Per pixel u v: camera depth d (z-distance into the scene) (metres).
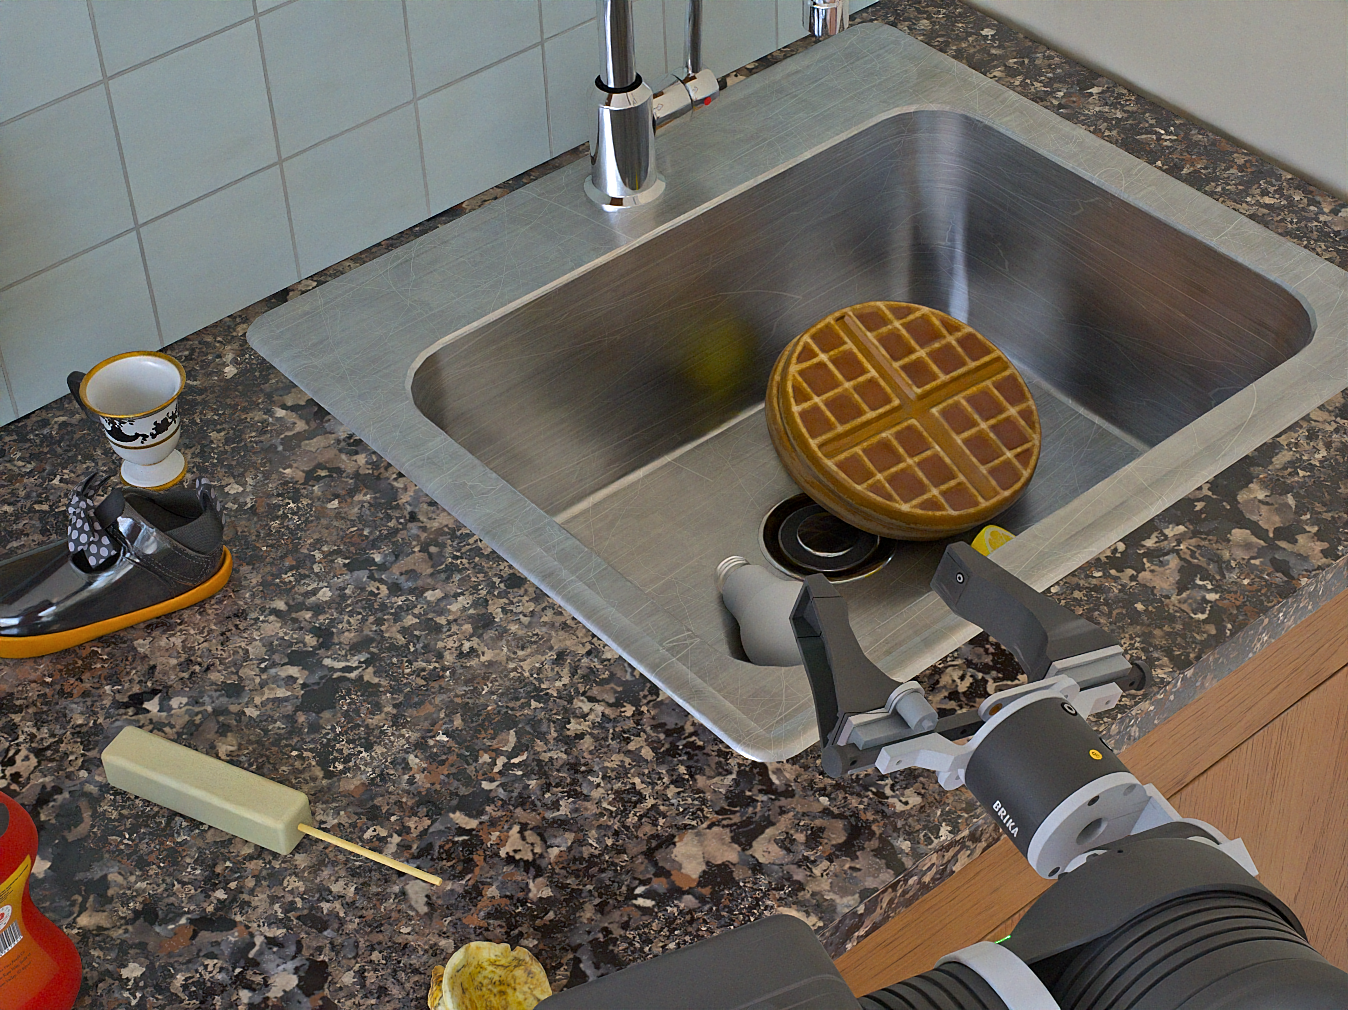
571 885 1.161
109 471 1.403
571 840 1.182
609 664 1.270
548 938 1.137
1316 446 1.378
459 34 1.516
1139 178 1.579
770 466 1.644
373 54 1.479
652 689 1.256
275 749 1.234
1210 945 0.732
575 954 1.130
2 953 1.051
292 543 1.350
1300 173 1.600
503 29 1.538
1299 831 1.579
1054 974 0.755
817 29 1.333
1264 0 1.555
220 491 1.386
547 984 1.098
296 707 1.256
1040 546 1.321
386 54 1.486
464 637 1.289
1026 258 1.663
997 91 1.660
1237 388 1.555
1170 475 1.359
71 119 1.360
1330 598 1.325
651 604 1.299
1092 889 0.761
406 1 1.475
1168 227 1.546
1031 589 1.097
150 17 1.360
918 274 1.732
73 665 1.285
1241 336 1.534
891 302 1.632
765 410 1.597
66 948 1.089
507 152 1.595
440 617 1.302
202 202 1.450
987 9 1.768
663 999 0.705
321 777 1.219
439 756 1.226
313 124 1.476
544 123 1.603
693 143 1.629
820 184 1.637
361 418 1.423
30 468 1.408
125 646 1.294
